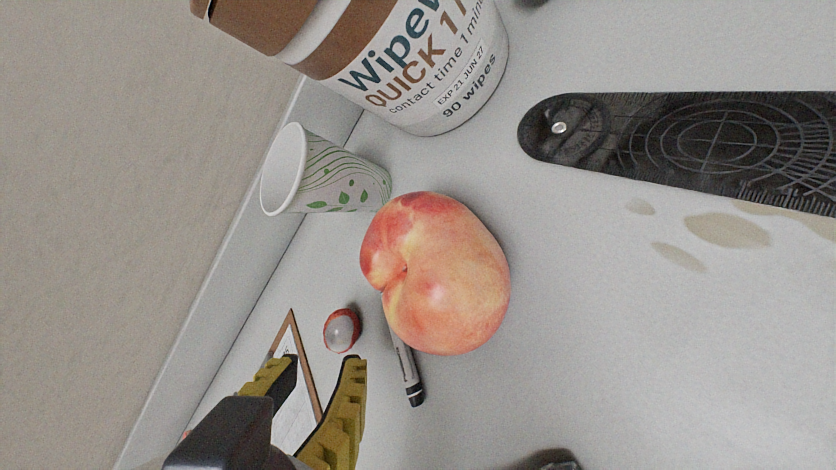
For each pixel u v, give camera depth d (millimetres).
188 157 253
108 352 327
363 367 161
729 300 98
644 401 106
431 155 218
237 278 353
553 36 168
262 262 362
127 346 338
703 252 104
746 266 97
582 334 124
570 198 139
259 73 247
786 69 101
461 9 130
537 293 140
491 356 149
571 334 126
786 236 93
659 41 130
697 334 101
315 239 325
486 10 148
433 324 104
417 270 112
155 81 210
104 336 312
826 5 99
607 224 126
